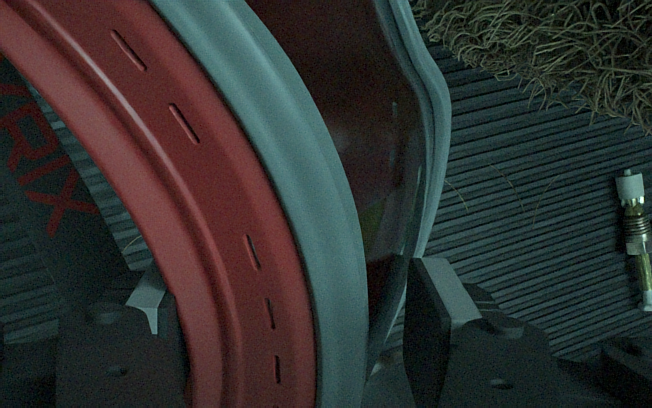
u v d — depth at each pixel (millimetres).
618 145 385
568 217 376
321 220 120
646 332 398
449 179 349
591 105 259
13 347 117
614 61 253
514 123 361
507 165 361
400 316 344
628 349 114
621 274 390
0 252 280
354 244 124
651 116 392
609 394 111
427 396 134
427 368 135
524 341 115
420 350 143
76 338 108
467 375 90
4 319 282
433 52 343
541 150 367
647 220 379
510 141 360
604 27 246
